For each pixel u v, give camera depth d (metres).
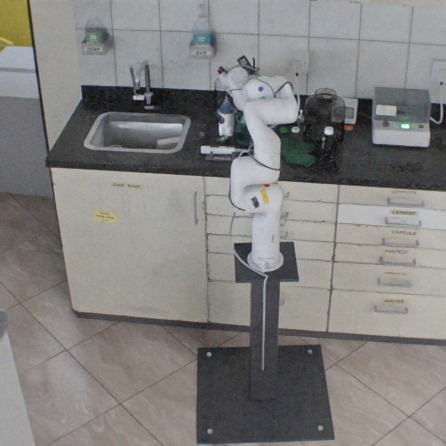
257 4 3.252
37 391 3.367
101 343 3.603
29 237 4.244
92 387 3.388
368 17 3.220
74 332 3.661
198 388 3.365
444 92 3.357
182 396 3.346
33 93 4.239
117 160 3.156
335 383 3.393
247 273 2.908
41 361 3.511
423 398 3.310
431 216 3.103
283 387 3.364
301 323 3.490
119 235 3.349
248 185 2.751
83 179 3.215
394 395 3.329
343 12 3.222
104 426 3.215
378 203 3.101
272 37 3.324
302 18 3.260
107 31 3.399
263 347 3.016
